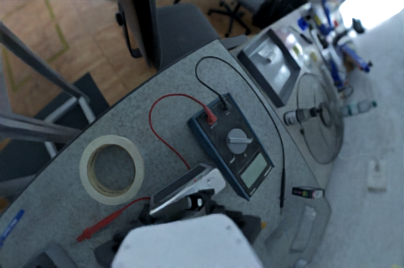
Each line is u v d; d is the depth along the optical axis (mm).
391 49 520
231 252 61
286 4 835
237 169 208
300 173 315
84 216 144
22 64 638
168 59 648
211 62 293
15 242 75
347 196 348
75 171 157
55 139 289
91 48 911
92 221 147
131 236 82
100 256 66
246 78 318
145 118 218
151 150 210
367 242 185
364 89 609
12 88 574
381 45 639
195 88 264
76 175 156
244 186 205
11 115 142
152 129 215
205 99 265
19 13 647
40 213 114
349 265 179
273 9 936
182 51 681
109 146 187
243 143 208
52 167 143
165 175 207
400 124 297
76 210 142
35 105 652
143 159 194
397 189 199
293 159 315
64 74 788
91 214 149
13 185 229
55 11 823
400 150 253
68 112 752
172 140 226
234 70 310
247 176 211
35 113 643
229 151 211
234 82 301
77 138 170
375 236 177
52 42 780
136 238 79
